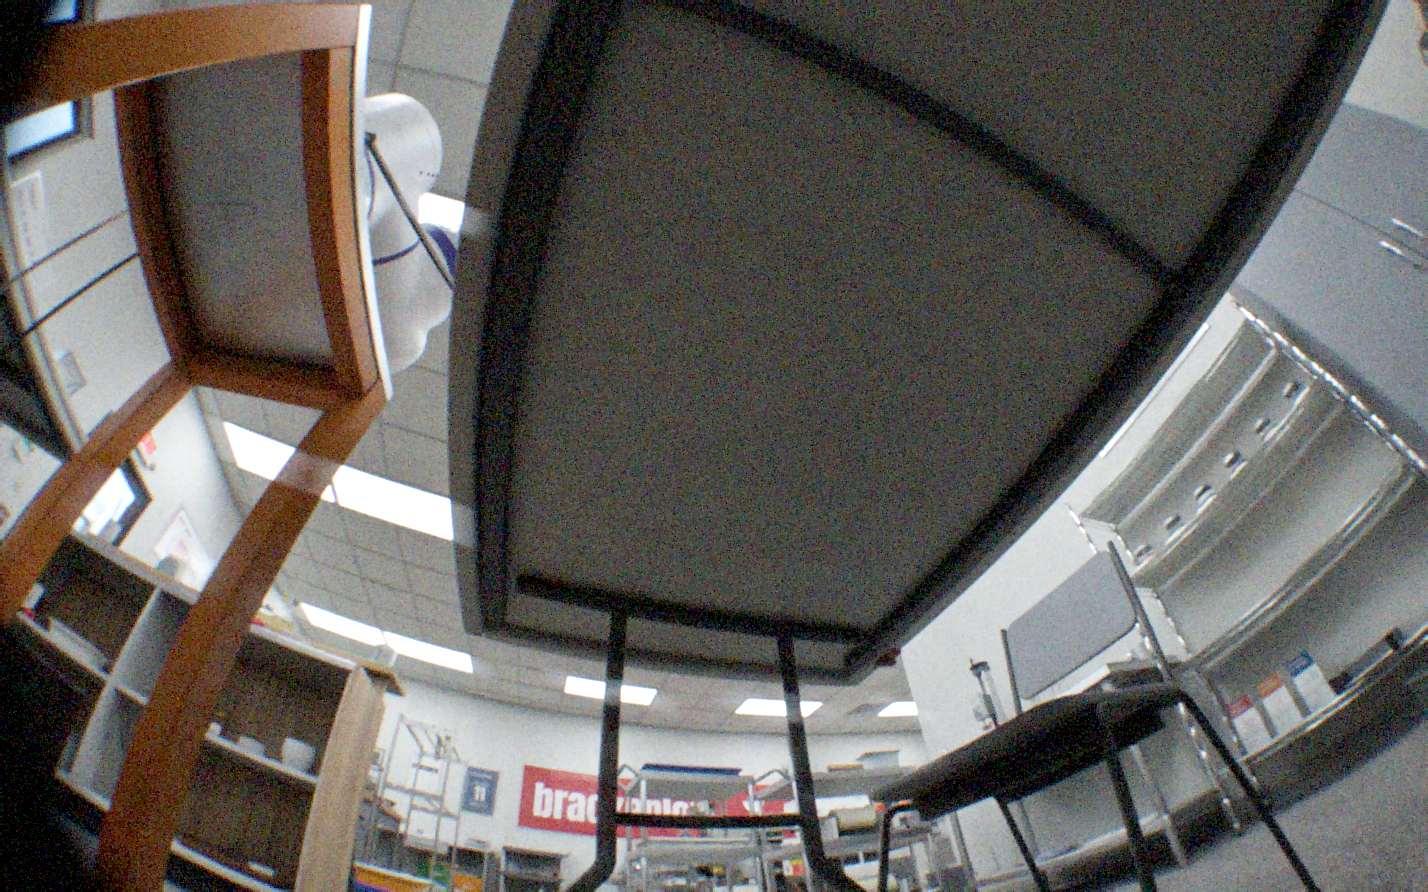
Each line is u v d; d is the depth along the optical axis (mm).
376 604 4242
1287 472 1518
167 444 2060
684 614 711
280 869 671
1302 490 1460
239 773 795
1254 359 1703
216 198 242
